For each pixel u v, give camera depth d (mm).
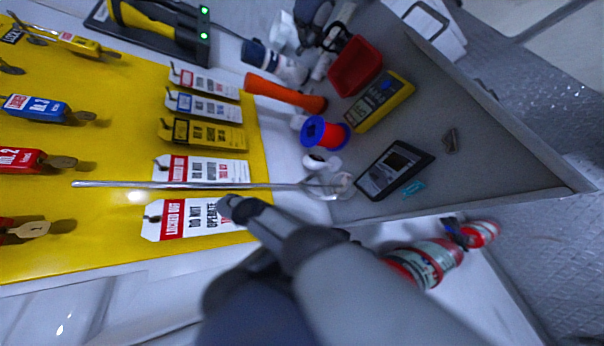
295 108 607
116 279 205
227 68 535
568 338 640
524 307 700
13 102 212
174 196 274
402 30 299
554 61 686
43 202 203
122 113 301
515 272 749
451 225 578
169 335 165
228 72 532
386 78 285
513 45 778
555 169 159
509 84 784
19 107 213
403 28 298
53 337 154
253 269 54
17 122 228
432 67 259
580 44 641
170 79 370
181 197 279
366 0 366
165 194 270
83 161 241
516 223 752
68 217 207
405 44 294
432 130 256
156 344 157
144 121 313
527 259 724
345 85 401
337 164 413
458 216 854
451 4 976
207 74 479
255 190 353
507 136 194
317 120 360
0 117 222
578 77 642
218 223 264
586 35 632
